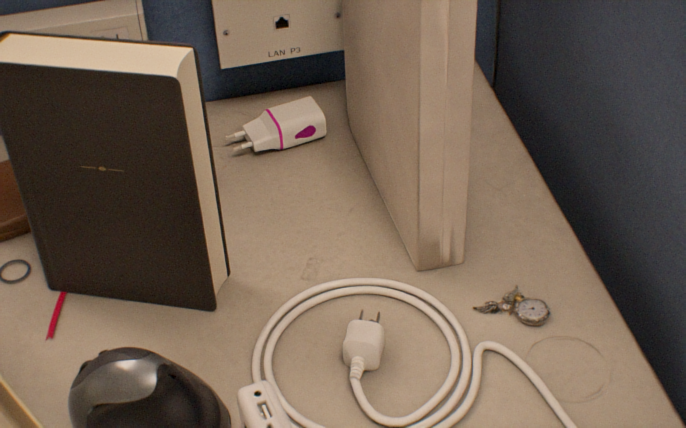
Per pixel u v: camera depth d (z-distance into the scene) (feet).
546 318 2.609
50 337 2.690
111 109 2.353
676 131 2.370
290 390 2.512
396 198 2.838
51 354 2.646
